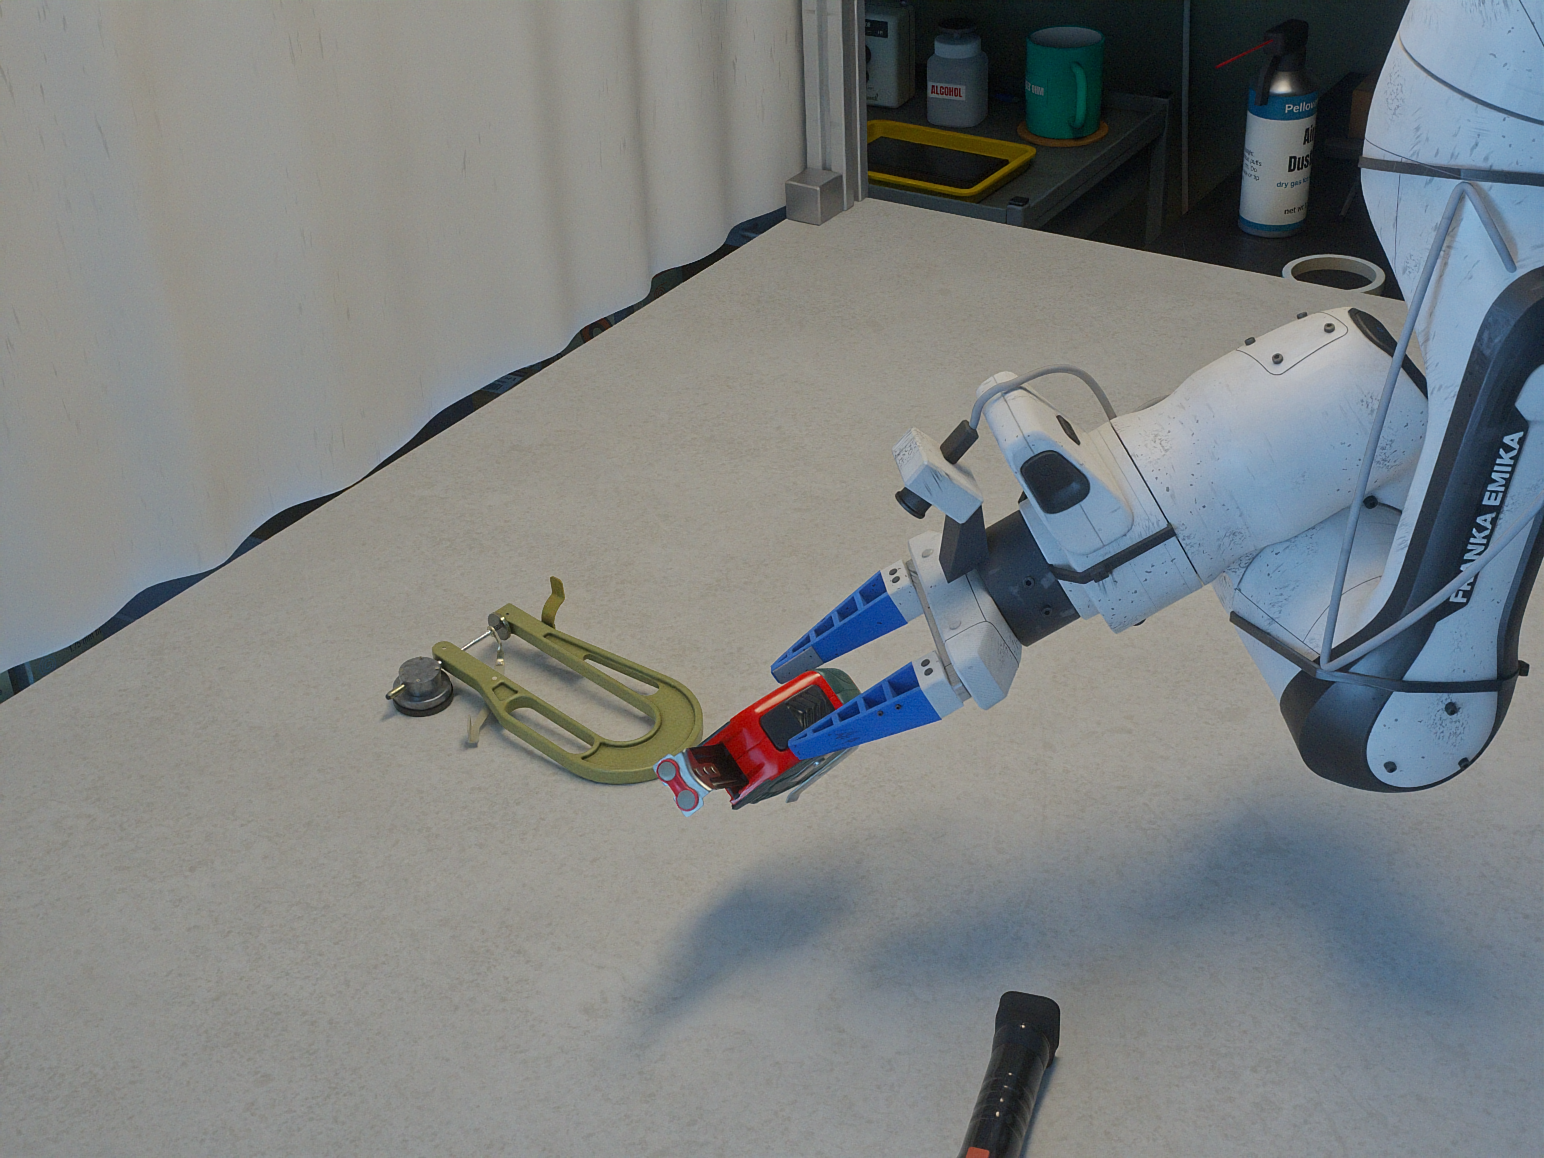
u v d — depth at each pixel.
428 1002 1.012
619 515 1.412
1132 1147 0.915
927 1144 0.921
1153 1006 0.989
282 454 1.422
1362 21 2.477
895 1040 0.977
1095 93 2.165
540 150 1.558
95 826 1.143
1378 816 1.103
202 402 1.336
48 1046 0.998
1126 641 1.255
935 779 1.146
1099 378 1.558
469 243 1.532
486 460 1.488
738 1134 0.931
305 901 1.081
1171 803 1.120
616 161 1.643
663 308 1.701
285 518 2.848
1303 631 0.942
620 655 1.265
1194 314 1.647
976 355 1.600
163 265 1.277
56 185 1.214
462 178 1.507
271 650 1.287
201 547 1.364
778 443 1.491
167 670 1.273
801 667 1.023
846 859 1.091
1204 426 0.927
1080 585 0.948
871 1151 0.919
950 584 0.975
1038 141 2.181
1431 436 0.871
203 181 1.303
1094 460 0.936
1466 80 0.822
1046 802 1.125
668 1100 0.950
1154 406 0.959
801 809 1.129
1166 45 2.624
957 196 2.031
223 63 1.287
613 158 1.639
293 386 1.406
